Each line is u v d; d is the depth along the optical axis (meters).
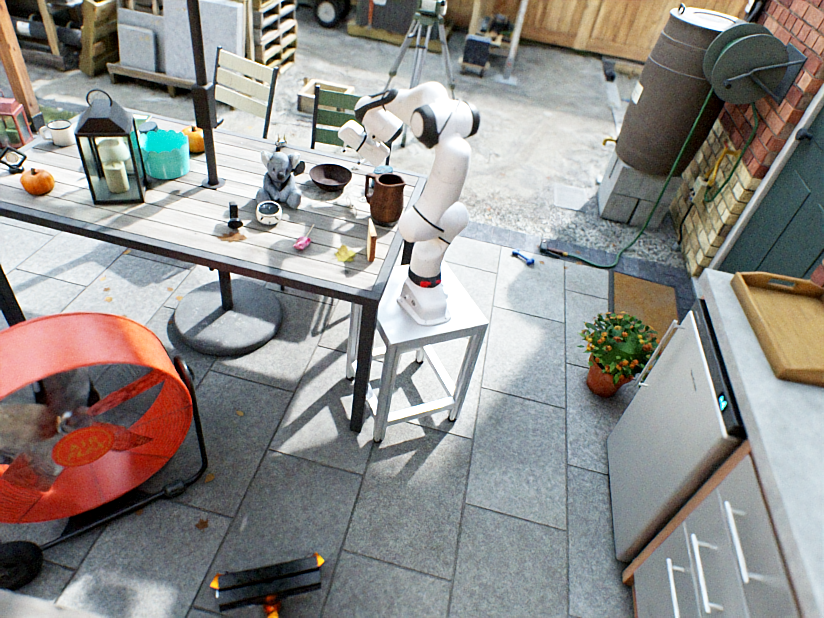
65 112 4.033
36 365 1.420
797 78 2.729
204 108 1.945
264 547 1.885
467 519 2.051
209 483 2.033
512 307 2.998
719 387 1.544
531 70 6.056
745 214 3.037
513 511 2.098
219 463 2.098
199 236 1.914
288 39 5.028
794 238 2.575
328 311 2.798
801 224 2.557
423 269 1.892
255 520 1.951
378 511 2.032
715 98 3.177
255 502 2.000
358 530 1.970
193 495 1.992
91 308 2.615
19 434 1.574
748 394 1.408
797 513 1.161
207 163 2.109
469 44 5.500
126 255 2.930
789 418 1.362
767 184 2.902
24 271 2.751
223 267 1.841
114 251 2.942
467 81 5.552
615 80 6.500
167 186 2.124
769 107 2.934
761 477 1.275
